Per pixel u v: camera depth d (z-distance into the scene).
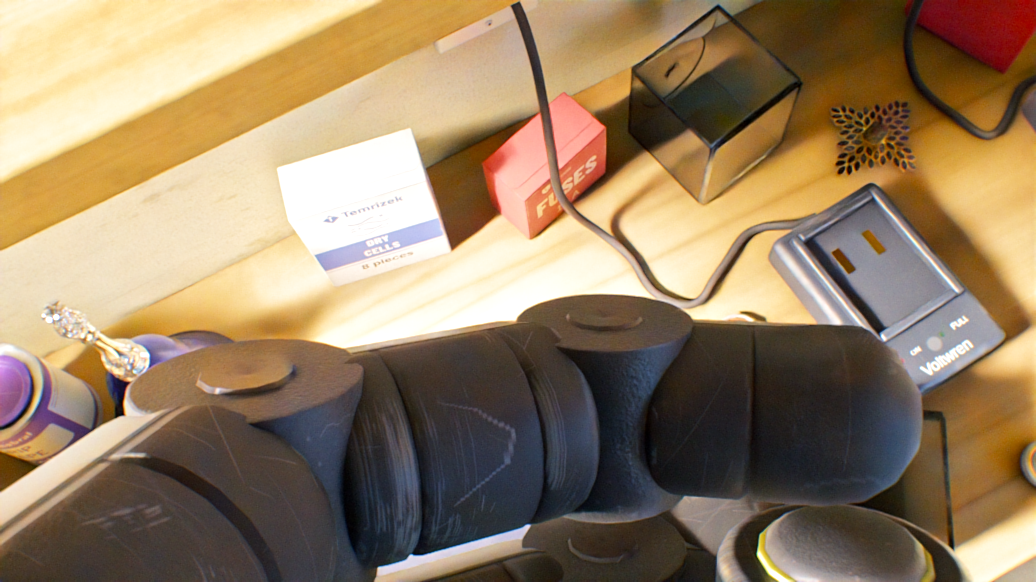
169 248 0.631
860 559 0.105
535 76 0.517
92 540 0.067
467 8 0.184
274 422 0.087
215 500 0.077
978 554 0.573
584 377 0.105
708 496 0.111
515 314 0.649
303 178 0.577
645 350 0.104
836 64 0.698
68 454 0.081
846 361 0.104
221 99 0.172
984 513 0.581
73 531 0.067
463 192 0.684
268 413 0.087
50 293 0.611
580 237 0.665
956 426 0.601
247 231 0.658
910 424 0.104
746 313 0.637
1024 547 0.573
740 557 0.112
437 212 0.612
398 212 0.596
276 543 0.078
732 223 0.660
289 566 0.079
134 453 0.078
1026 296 0.627
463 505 0.098
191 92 0.167
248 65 0.168
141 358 0.558
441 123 0.661
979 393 0.607
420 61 0.592
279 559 0.078
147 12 0.172
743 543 0.115
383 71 0.583
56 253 0.580
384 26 0.177
